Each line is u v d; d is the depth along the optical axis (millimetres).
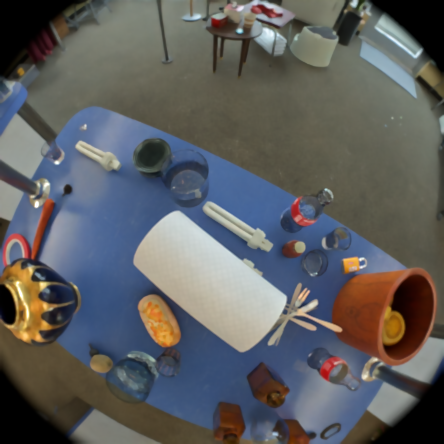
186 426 1144
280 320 447
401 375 319
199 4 1949
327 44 1480
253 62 1720
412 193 1569
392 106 1764
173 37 1766
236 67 1694
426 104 1878
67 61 1691
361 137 1630
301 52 1688
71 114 1544
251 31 1220
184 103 1589
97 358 384
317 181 1520
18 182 374
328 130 1614
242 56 1417
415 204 1551
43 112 1546
